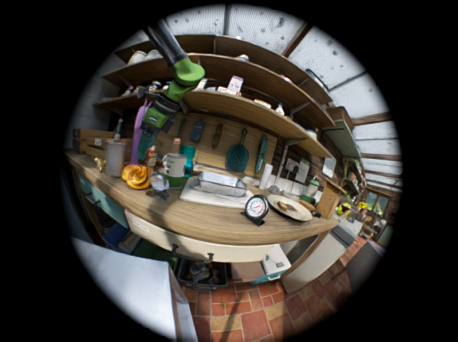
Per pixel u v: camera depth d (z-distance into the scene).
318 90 0.369
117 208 0.164
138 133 0.256
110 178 0.155
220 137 0.595
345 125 0.339
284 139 0.653
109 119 0.360
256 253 0.254
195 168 0.642
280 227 0.241
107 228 0.310
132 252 0.290
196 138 0.540
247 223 0.237
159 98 0.116
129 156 0.295
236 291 0.441
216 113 0.565
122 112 0.388
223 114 0.572
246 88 0.527
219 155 0.622
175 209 0.204
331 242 0.317
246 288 0.477
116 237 0.324
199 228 0.182
